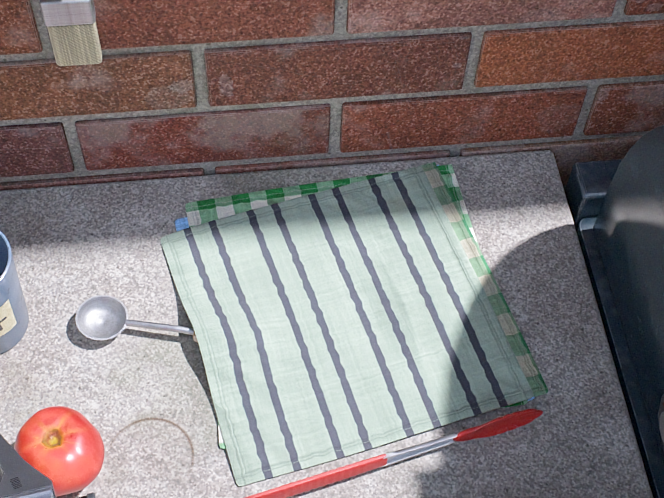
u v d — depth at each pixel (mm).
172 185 983
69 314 907
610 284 953
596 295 959
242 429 850
